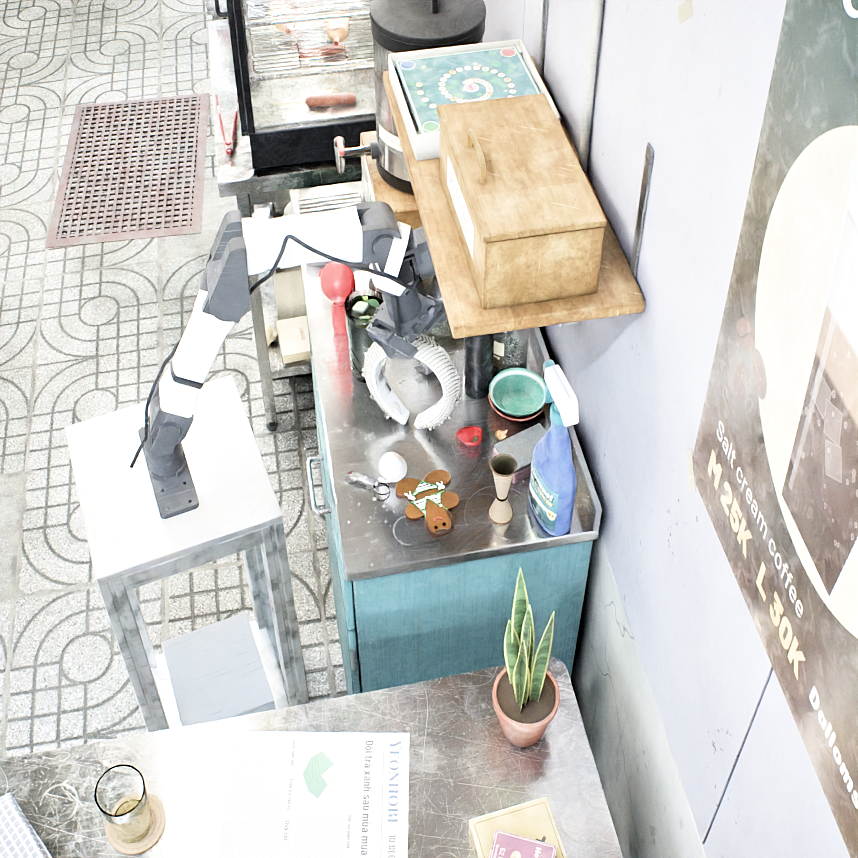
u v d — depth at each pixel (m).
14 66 4.431
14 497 2.932
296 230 1.607
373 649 1.946
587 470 1.853
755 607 1.259
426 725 1.668
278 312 3.074
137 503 1.833
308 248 1.604
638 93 1.443
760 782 1.301
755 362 1.183
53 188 3.858
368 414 2.007
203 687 2.272
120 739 1.647
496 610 1.942
